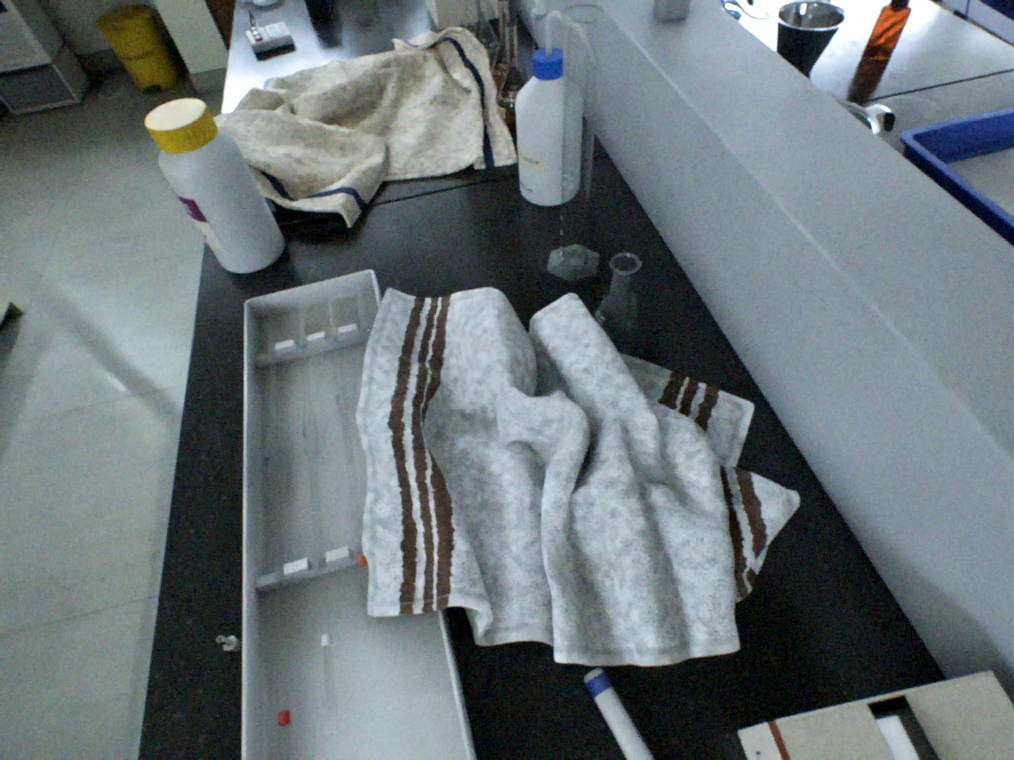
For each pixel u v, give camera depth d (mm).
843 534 430
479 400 507
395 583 406
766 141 468
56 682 1220
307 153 760
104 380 1729
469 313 550
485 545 438
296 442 513
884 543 395
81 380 1736
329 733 374
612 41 648
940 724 294
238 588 441
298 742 373
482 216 693
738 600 399
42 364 1790
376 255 665
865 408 382
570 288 608
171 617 432
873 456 385
